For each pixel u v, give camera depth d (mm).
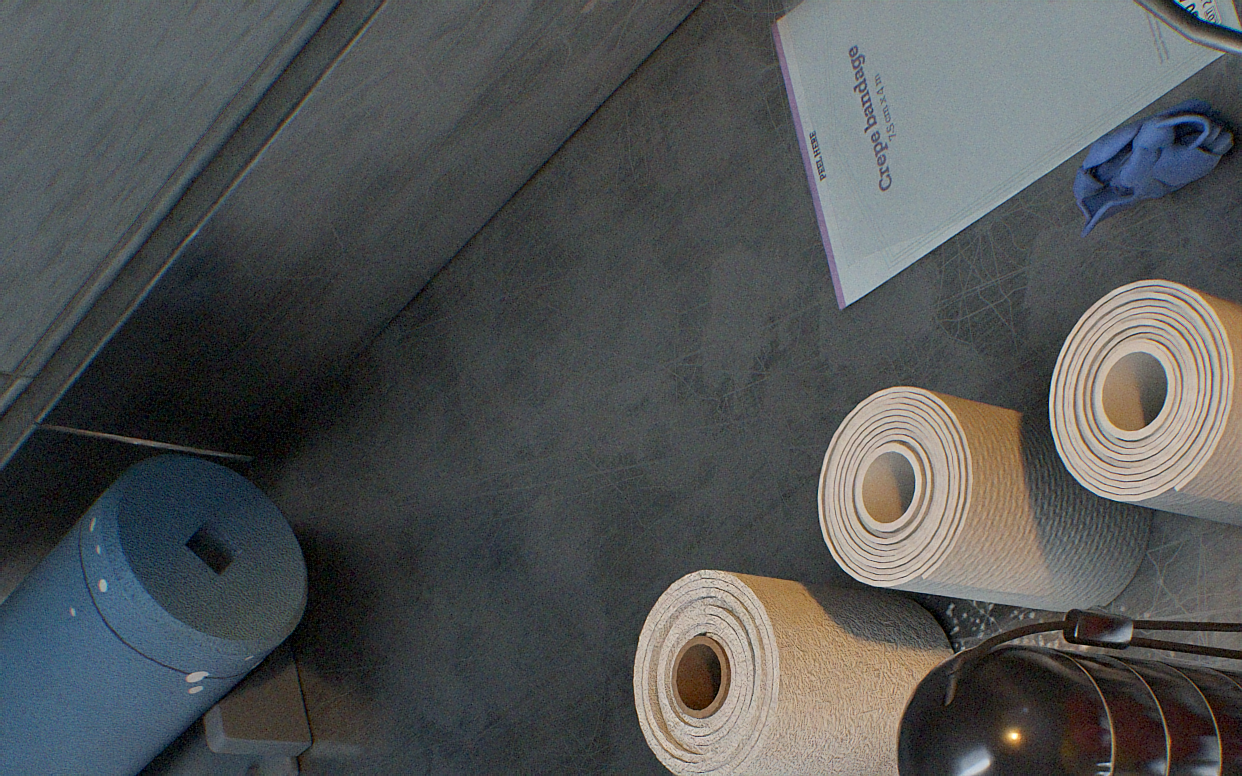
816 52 678
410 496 820
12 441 843
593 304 749
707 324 706
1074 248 599
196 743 909
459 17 693
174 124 733
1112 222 590
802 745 577
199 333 808
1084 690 420
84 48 689
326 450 864
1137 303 490
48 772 839
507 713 766
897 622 606
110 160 741
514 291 783
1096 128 595
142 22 686
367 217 773
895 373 644
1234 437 474
